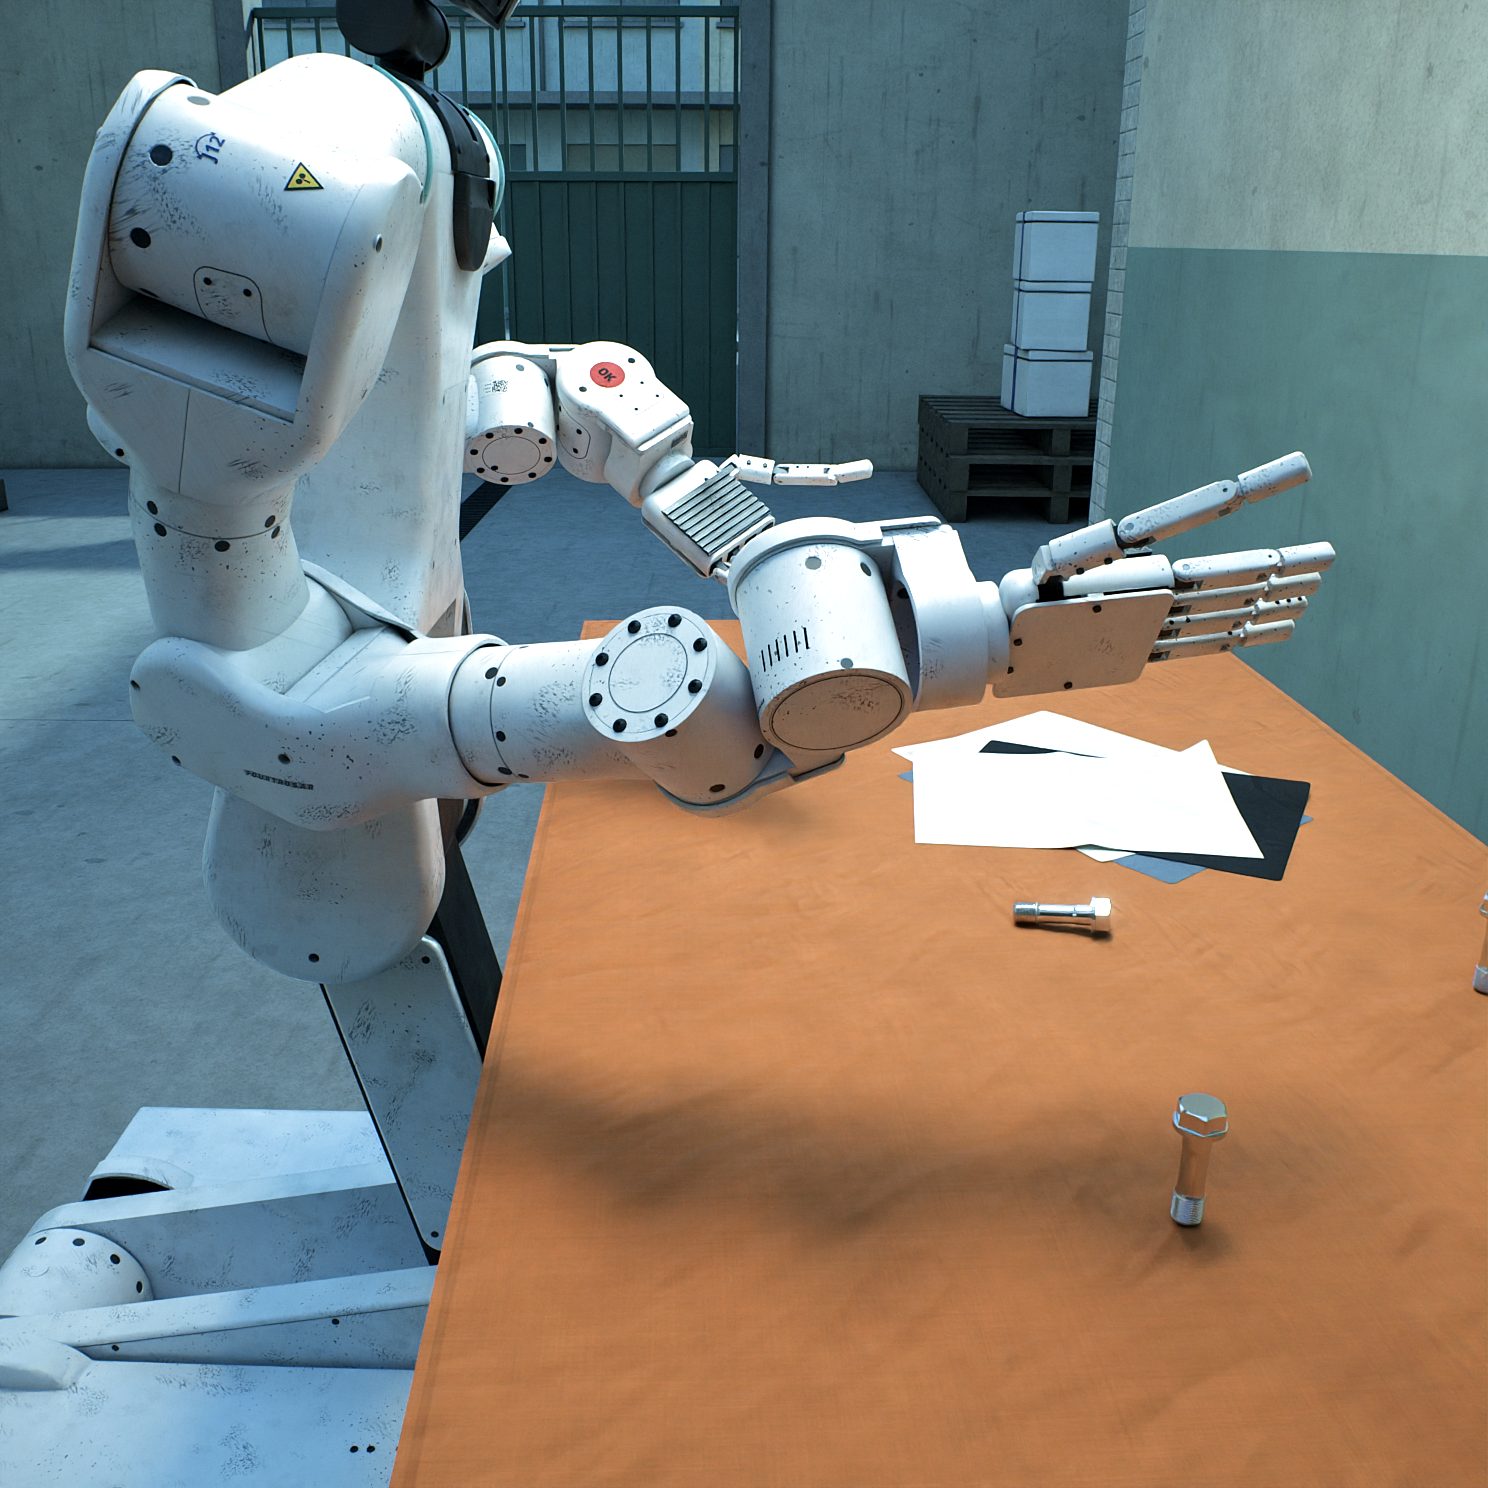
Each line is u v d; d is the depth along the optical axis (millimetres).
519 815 3117
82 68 7119
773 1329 635
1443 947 984
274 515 766
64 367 7622
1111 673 745
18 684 4000
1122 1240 693
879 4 7028
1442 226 1726
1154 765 1318
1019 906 1011
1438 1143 767
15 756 3442
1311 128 2129
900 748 1366
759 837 1162
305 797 797
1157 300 2941
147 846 2939
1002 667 706
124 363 679
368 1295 1077
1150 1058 849
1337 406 2045
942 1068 839
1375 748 1919
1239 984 935
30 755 3450
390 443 890
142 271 665
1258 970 953
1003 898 1057
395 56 849
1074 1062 845
